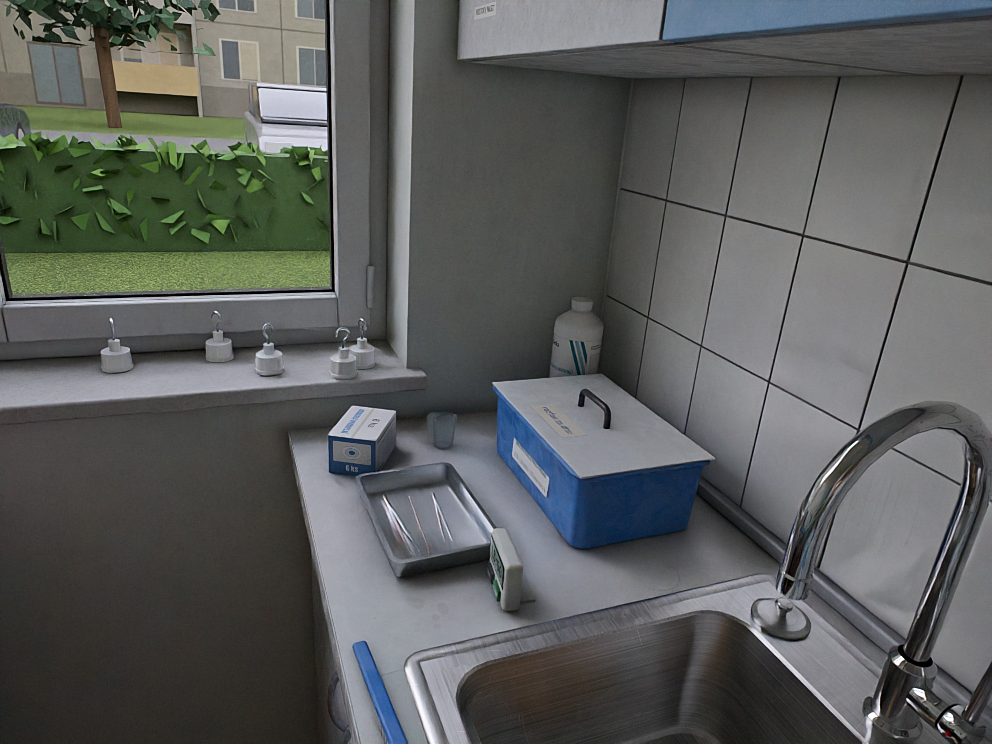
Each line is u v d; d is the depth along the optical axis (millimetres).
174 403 1074
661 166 1120
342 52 1140
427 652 724
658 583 865
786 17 451
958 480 693
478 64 1093
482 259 1218
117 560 1175
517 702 752
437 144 1116
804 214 852
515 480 1078
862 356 789
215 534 1224
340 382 1164
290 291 1288
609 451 928
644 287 1189
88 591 1177
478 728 739
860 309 787
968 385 677
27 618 1155
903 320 737
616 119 1214
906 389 740
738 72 845
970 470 575
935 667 650
